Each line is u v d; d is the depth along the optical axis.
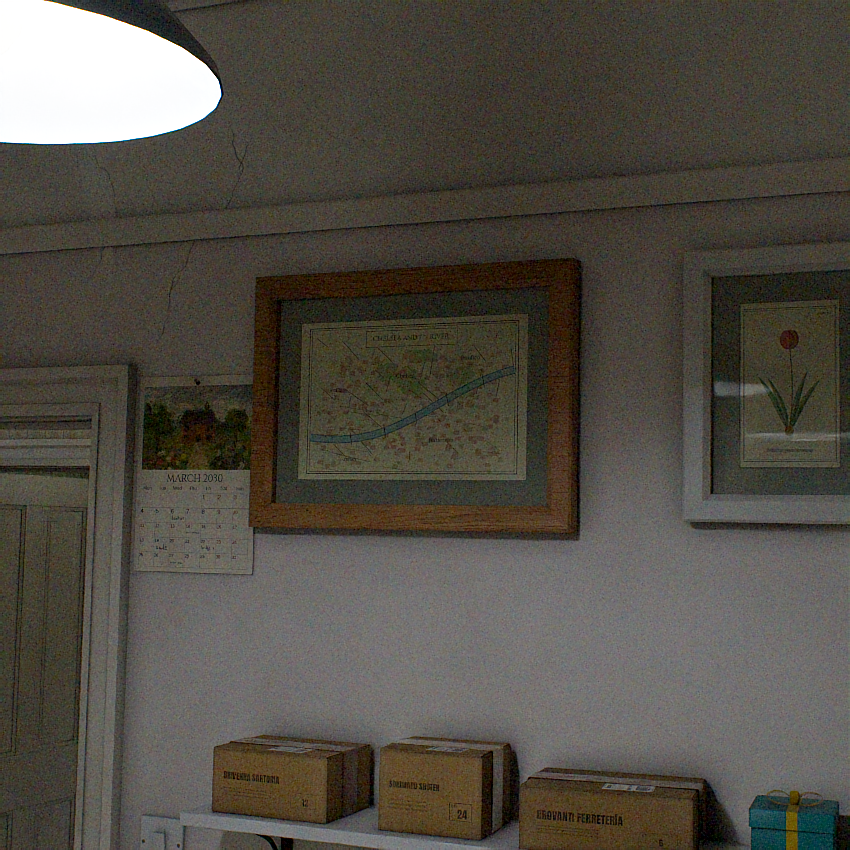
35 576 5.370
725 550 2.069
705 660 2.067
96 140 1.271
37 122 1.272
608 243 2.180
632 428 2.140
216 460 2.424
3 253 2.644
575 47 2.229
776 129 2.091
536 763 2.156
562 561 2.166
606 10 2.214
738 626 2.052
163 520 2.457
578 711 2.136
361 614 2.294
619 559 2.131
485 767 2.029
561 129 2.227
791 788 2.003
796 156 2.076
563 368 2.148
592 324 2.179
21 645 5.294
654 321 2.141
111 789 2.424
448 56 2.317
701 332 2.068
